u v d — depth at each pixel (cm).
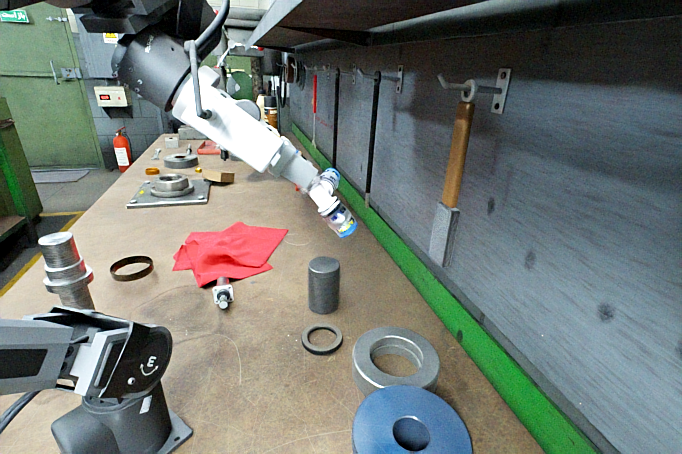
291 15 54.7
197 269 65.8
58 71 376.1
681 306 22.8
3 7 19.5
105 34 355.9
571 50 28.8
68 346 25.7
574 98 28.9
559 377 32.5
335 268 54.7
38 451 35.8
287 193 108.6
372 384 41.4
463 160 37.7
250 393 42.9
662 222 23.4
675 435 23.7
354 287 64.1
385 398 36.0
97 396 26.5
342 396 43.0
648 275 24.5
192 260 68.8
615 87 25.7
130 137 415.8
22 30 355.1
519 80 34.3
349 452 36.8
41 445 36.3
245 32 201.5
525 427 40.0
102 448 31.5
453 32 49.1
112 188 107.1
